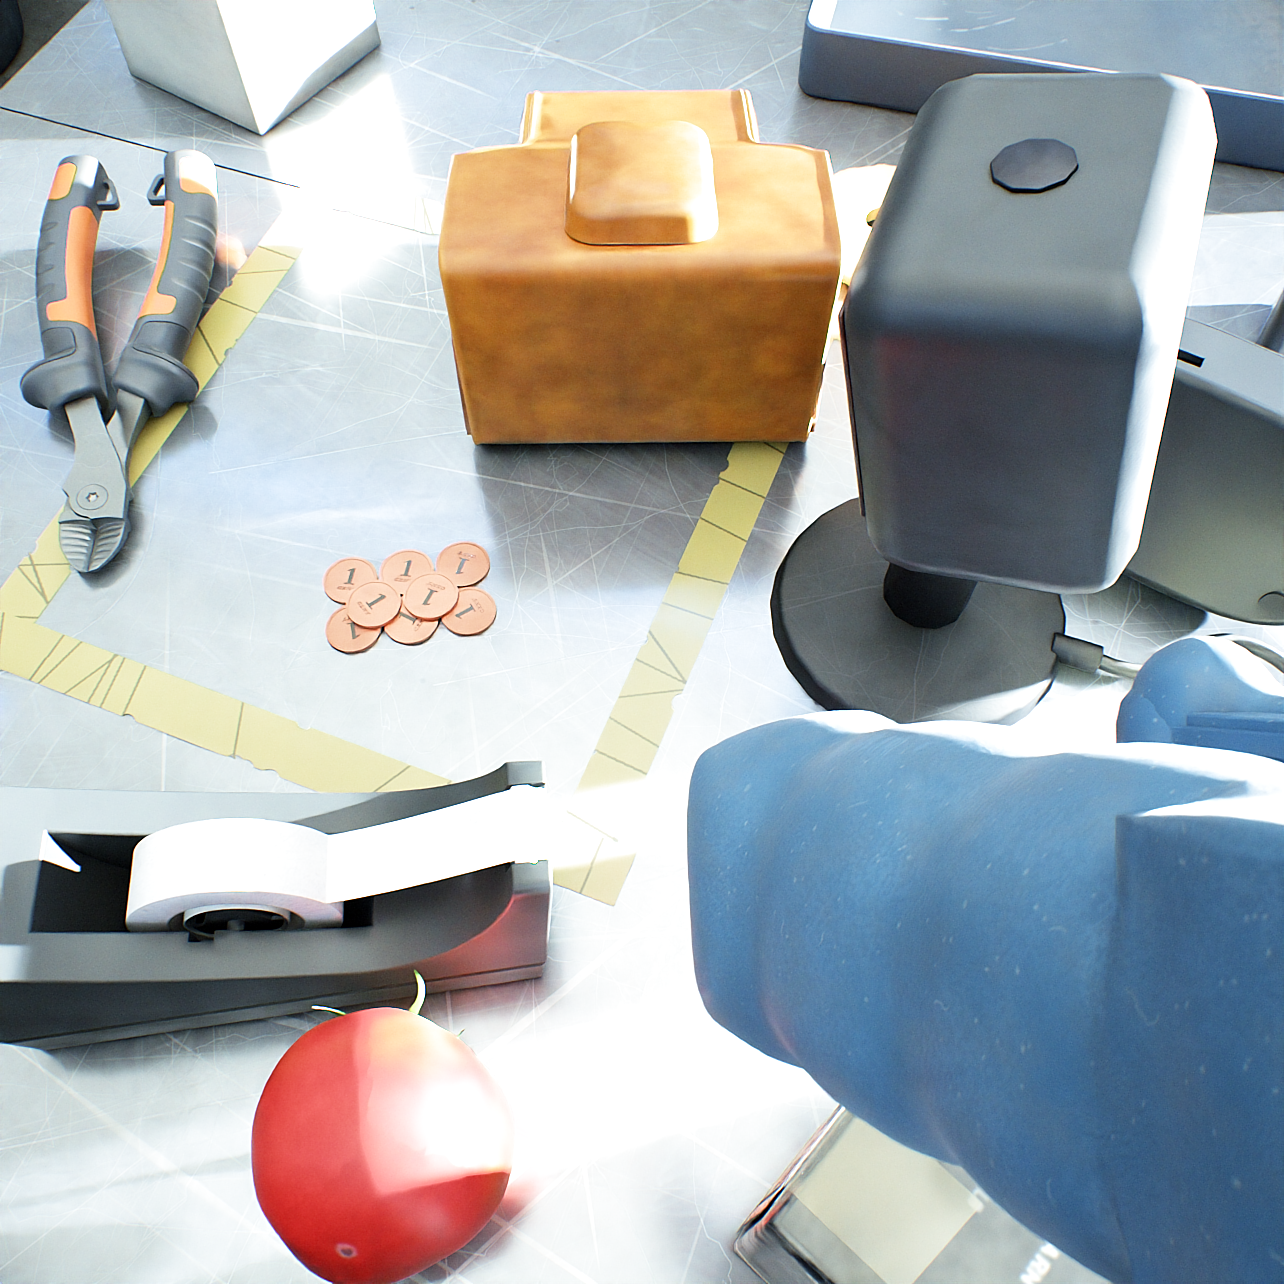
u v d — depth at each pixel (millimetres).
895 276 245
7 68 2154
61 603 409
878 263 249
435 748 381
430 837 307
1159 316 229
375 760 378
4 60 2137
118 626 404
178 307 449
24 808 307
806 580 400
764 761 123
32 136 531
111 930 323
